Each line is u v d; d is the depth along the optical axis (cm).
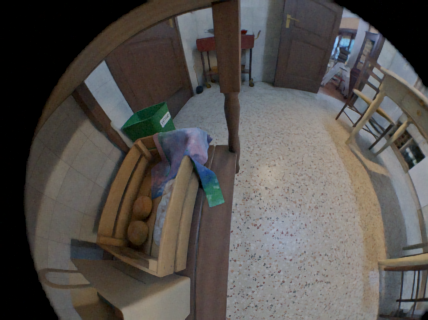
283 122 83.5
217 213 38.1
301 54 71.9
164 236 21.1
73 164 16.9
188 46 59.6
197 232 36.0
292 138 75.7
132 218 35.8
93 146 25.2
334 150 73.5
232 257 48.2
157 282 20.3
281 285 42.8
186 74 81.1
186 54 64.6
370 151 79.3
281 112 90.5
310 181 62.1
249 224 53.6
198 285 29.5
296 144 73.3
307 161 67.7
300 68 91.9
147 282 18.3
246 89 114.8
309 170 65.0
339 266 43.6
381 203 56.0
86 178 24.6
